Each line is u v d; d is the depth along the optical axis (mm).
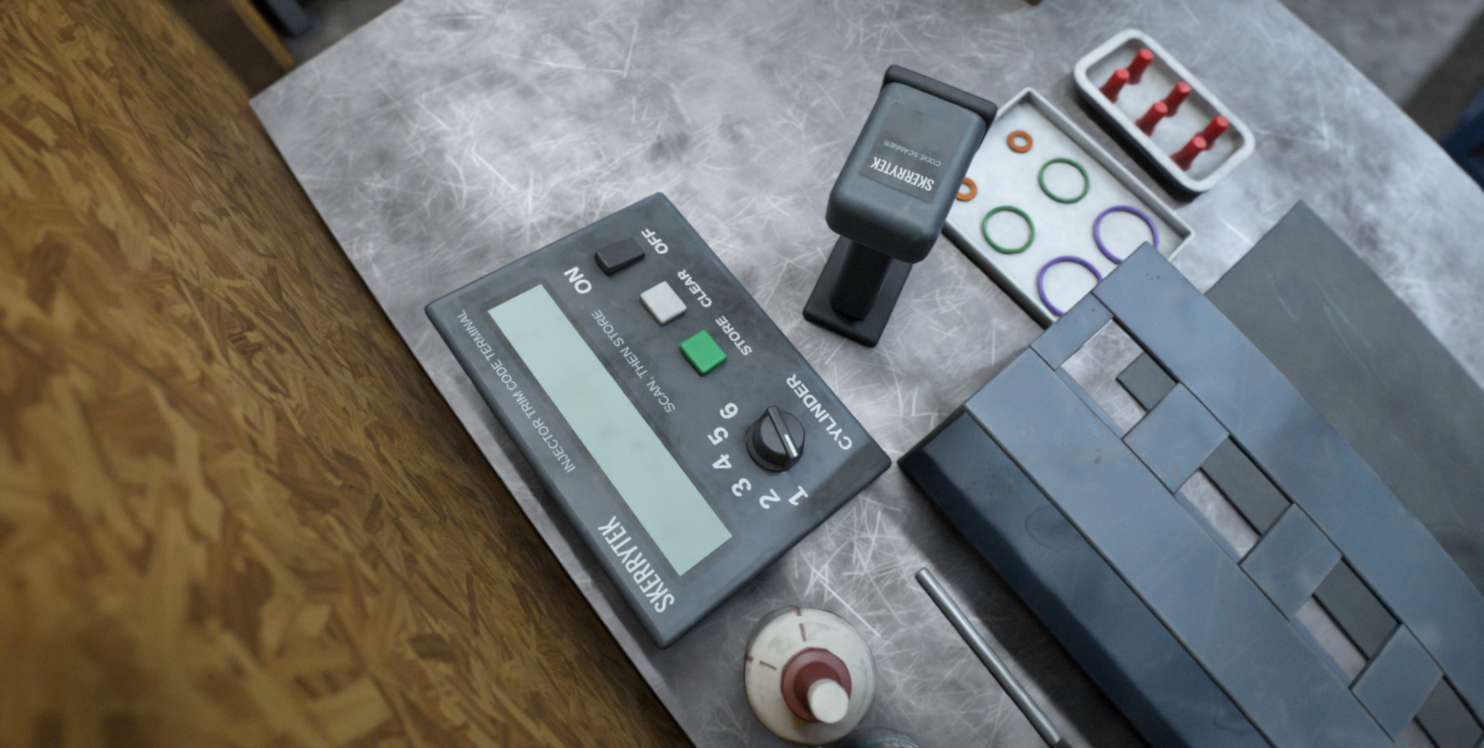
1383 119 587
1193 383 349
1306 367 516
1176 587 320
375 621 210
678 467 432
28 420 128
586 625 454
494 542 397
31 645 96
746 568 414
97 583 119
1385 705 300
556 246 486
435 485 371
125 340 184
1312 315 528
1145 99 588
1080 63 580
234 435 208
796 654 329
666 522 416
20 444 122
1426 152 577
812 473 448
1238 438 340
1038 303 521
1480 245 550
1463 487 485
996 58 606
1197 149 543
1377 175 570
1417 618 311
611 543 405
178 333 217
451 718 209
